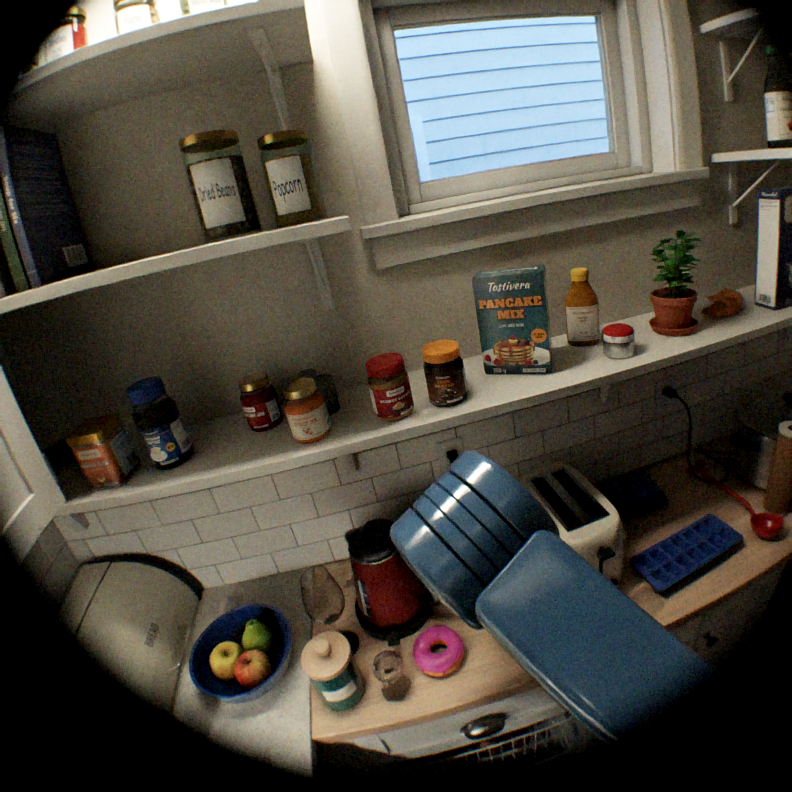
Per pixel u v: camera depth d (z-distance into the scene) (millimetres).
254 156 775
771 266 869
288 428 799
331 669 654
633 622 211
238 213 641
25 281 574
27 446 564
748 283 1079
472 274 921
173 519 940
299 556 1033
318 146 792
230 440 791
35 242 579
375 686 724
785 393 971
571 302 890
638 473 1076
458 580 240
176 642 814
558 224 911
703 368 1116
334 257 855
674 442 1171
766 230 861
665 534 930
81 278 559
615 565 799
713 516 906
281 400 918
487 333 833
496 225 886
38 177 603
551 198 876
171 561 971
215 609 945
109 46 484
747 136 957
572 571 235
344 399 878
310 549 1033
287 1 514
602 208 921
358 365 929
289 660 759
